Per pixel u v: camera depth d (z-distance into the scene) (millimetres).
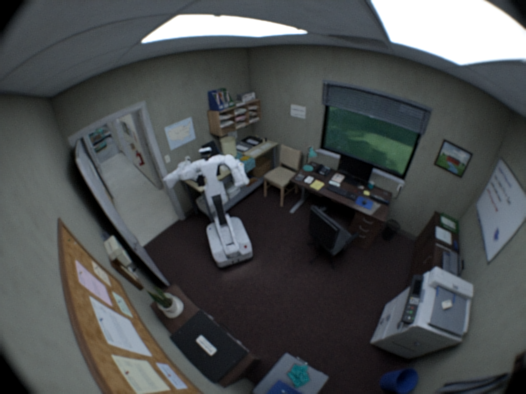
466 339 646
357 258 2530
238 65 2796
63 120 1127
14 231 160
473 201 1626
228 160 1930
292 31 1177
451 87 1278
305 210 3350
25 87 239
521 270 374
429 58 939
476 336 544
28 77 197
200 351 855
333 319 1884
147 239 2848
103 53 614
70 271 387
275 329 1844
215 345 897
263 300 2139
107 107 1537
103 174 4664
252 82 3135
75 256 498
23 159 297
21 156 281
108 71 1336
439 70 1278
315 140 3035
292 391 894
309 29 1038
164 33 732
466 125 1354
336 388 1204
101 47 495
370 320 1794
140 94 1811
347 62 2003
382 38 862
